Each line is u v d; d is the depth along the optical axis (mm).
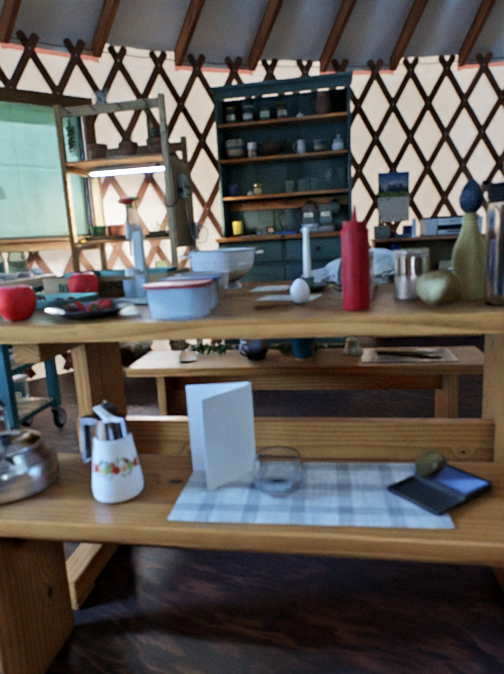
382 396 2815
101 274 1645
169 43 3762
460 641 1138
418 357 1815
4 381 2186
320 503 881
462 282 1079
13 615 1015
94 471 931
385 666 1085
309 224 3823
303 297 1156
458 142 4427
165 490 964
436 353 1813
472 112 4343
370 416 2527
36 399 2512
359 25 3873
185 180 3190
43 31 3366
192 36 3578
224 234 3926
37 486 976
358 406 2679
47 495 971
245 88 3684
